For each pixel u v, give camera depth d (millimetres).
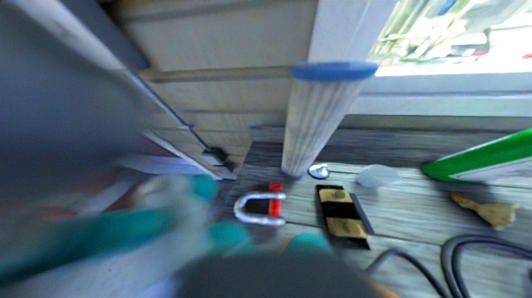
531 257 142
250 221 178
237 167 798
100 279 661
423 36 1959
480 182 223
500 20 1270
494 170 173
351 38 167
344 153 303
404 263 147
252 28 177
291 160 189
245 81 255
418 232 170
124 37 202
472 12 1367
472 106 216
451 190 214
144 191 53
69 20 158
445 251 150
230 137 458
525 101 197
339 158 291
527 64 213
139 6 182
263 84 253
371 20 159
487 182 222
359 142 302
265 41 188
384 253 151
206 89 282
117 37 194
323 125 107
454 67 229
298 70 79
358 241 161
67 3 149
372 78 221
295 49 191
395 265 146
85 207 998
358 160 282
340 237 165
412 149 299
